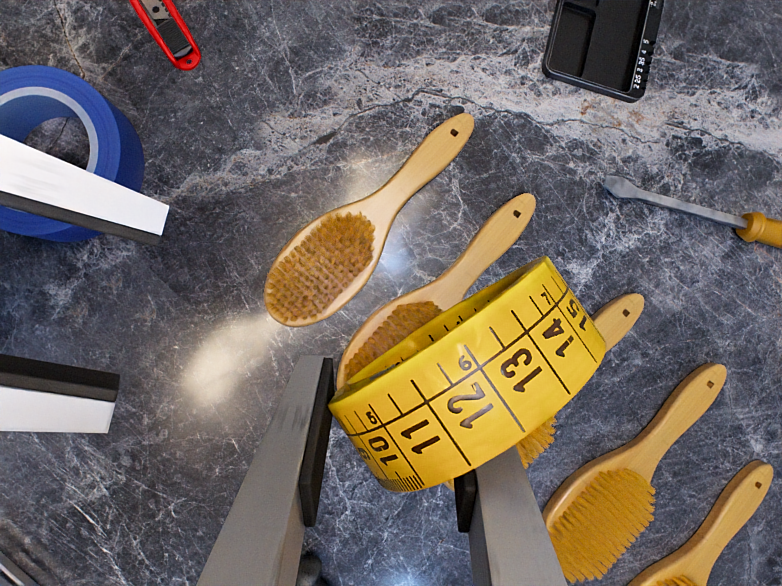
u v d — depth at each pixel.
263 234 0.404
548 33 0.426
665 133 0.436
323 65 0.408
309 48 0.407
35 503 0.387
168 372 0.397
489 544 0.074
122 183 0.362
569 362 0.084
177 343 0.397
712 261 0.440
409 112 0.415
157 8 0.387
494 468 0.085
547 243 0.426
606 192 0.431
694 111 0.439
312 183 0.407
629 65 0.431
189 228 0.398
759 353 0.445
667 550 0.436
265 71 0.404
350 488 0.410
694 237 0.439
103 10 0.392
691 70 0.439
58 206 0.077
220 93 0.400
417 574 0.415
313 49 0.407
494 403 0.079
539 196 0.425
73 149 0.390
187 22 0.398
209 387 0.400
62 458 0.389
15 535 0.385
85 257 0.391
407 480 0.088
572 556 0.392
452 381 0.080
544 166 0.426
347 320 0.410
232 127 0.401
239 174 0.402
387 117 0.413
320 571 0.385
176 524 0.397
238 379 0.402
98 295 0.391
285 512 0.078
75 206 0.077
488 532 0.075
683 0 0.438
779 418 0.447
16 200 0.074
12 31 0.385
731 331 0.442
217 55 0.400
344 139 0.410
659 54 0.436
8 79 0.343
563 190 0.427
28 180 0.074
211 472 0.400
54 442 0.388
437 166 0.404
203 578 0.069
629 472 0.410
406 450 0.085
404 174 0.401
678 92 0.438
